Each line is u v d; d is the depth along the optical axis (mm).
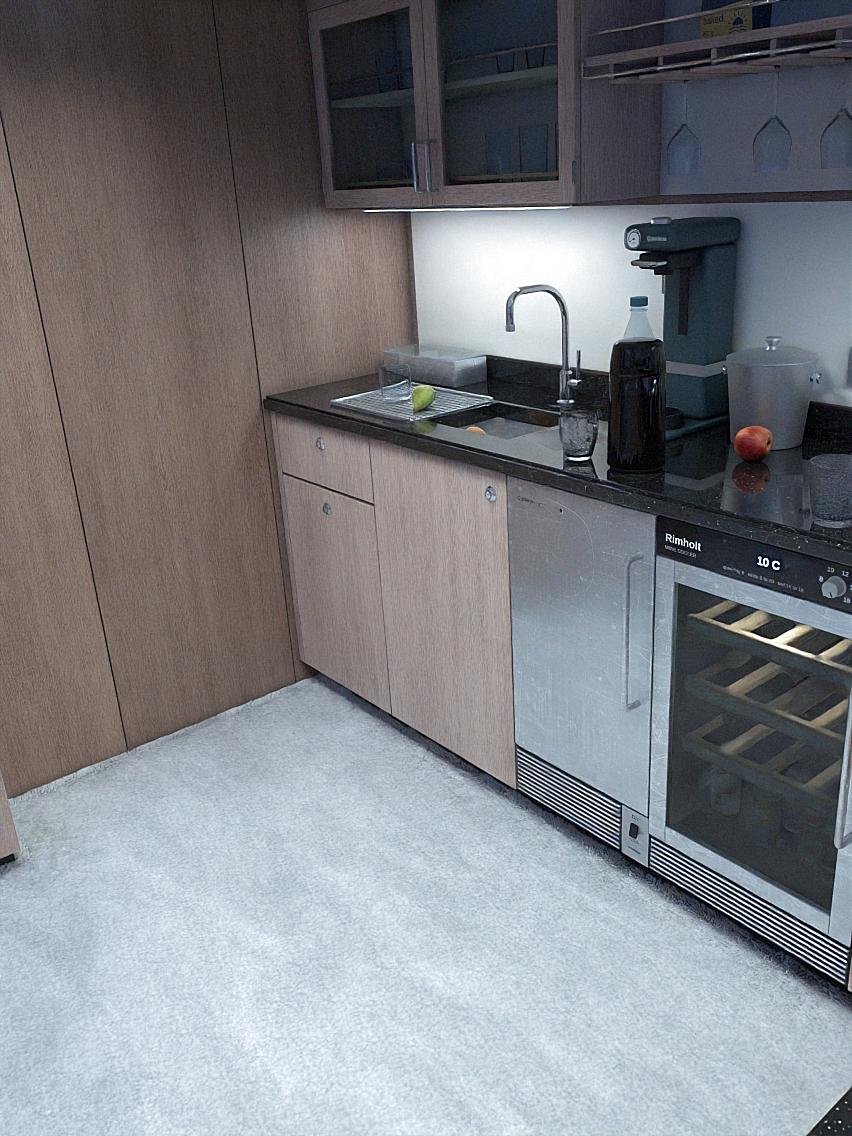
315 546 2844
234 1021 1898
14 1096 1771
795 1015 1831
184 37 2419
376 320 2983
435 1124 1668
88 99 2318
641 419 1858
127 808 2572
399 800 2532
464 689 2457
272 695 3074
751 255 2106
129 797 2618
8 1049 1869
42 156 2287
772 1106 1661
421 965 2003
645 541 1852
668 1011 1857
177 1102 1739
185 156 2495
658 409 1862
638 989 1911
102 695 2730
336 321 2896
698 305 2096
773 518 1632
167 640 2813
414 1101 1711
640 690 1973
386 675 2735
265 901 2209
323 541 2800
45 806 2603
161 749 2831
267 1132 1673
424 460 2323
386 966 2006
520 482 2079
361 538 2637
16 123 2236
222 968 2028
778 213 2032
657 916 2090
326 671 3007
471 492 2219
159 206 2486
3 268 2296
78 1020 1924
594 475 1914
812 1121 1631
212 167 2546
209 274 2614
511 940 2052
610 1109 1674
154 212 2482
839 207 1931
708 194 2148
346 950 2054
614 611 1968
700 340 2117
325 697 3055
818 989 1884
